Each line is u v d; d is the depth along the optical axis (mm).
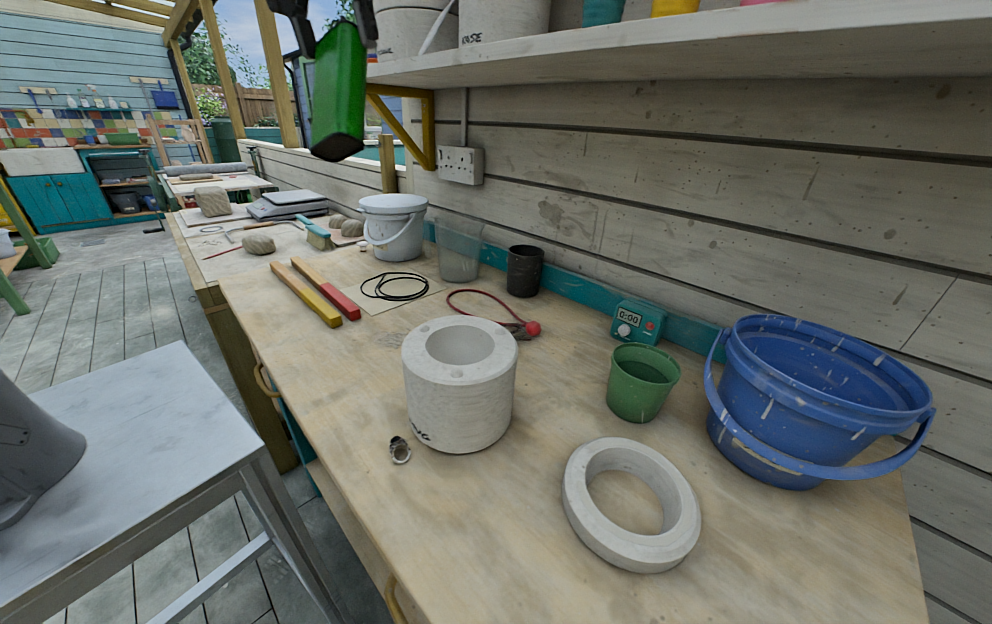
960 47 239
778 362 433
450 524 319
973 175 334
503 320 667
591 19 427
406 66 577
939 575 454
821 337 401
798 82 406
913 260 386
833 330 391
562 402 475
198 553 976
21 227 2532
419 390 353
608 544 285
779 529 323
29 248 2609
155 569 928
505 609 261
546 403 472
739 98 453
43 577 286
